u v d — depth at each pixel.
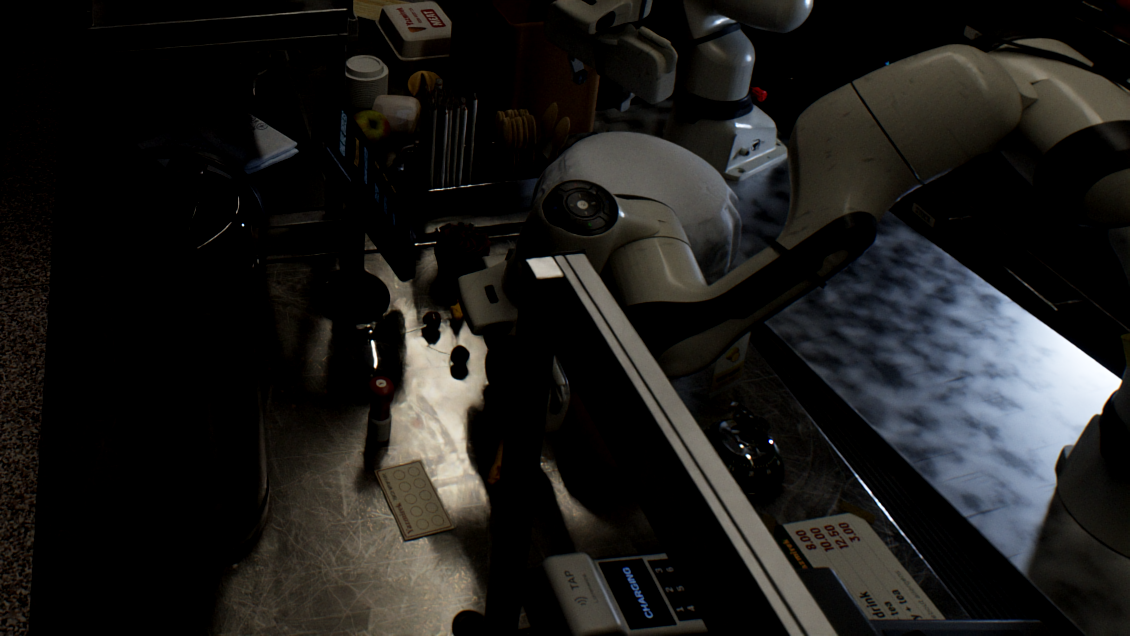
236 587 1.029
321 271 1.459
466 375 1.277
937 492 1.233
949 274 1.580
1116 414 1.155
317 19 1.358
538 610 0.982
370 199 1.278
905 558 1.043
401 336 1.340
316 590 1.024
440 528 1.082
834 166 0.958
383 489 1.127
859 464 2.229
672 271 1.021
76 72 2.002
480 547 1.064
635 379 0.566
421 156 1.539
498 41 1.672
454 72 1.896
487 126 1.754
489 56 1.717
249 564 1.051
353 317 1.367
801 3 1.643
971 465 1.265
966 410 1.342
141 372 0.957
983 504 1.215
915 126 0.930
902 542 1.060
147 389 0.961
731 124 1.798
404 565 1.047
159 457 0.990
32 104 1.895
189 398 0.956
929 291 1.546
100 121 1.380
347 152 1.286
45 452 1.183
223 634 0.986
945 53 0.946
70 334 1.355
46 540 1.080
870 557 1.045
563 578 0.975
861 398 1.363
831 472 1.138
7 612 1.010
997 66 0.928
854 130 0.956
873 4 2.765
